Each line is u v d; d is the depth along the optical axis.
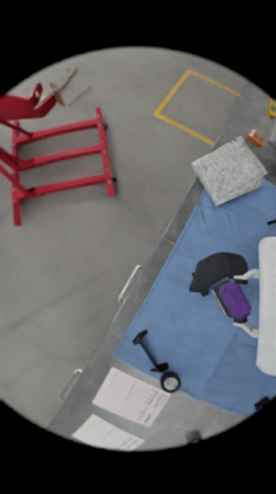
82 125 1.434
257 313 0.540
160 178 1.525
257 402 0.505
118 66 1.661
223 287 0.277
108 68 1.657
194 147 1.557
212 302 0.543
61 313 1.409
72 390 0.514
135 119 1.584
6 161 1.279
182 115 1.592
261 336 0.233
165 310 0.541
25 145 1.556
